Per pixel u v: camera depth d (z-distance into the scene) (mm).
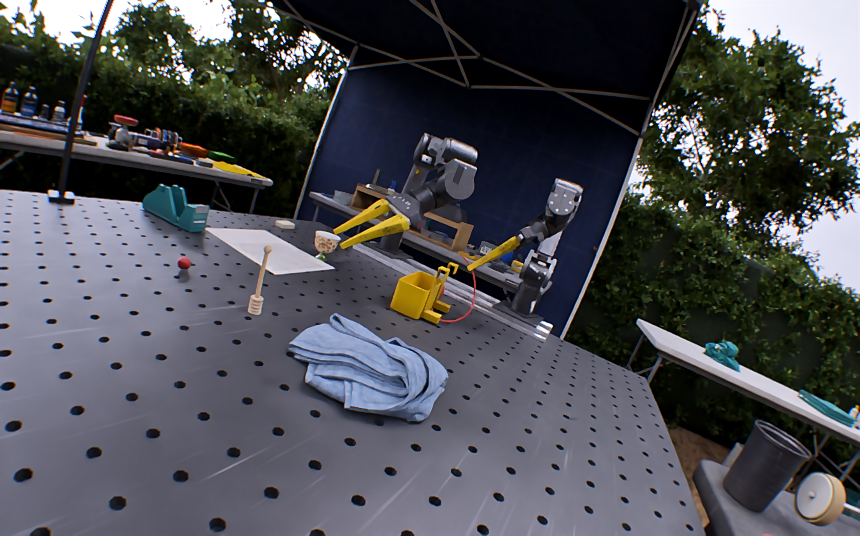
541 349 825
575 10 1784
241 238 780
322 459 274
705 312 2294
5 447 117
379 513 239
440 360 573
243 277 576
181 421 235
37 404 158
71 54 1311
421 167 1000
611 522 295
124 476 160
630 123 2238
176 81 2144
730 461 1792
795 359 1952
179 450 208
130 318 318
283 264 728
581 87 2382
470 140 2746
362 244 1125
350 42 3119
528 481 337
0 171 1194
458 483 305
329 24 2790
